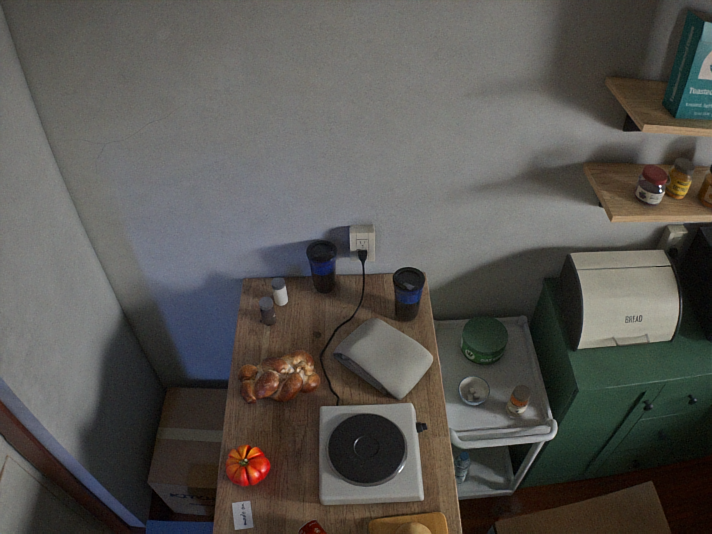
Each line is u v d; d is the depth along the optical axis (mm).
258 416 1380
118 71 1194
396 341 1480
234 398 1417
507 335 1755
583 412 1612
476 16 1143
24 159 1199
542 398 1660
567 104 1310
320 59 1213
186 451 1893
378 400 1413
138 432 1877
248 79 1240
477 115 1334
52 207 1351
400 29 1165
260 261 1677
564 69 1238
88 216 1513
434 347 1529
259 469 1215
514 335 1847
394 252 1671
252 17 1128
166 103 1270
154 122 1306
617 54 1203
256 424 1363
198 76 1224
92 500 1583
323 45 1188
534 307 1892
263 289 1688
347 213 1553
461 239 1641
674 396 1583
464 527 2005
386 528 1157
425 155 1419
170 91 1247
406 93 1285
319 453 1256
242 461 1231
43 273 1298
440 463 1283
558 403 1657
